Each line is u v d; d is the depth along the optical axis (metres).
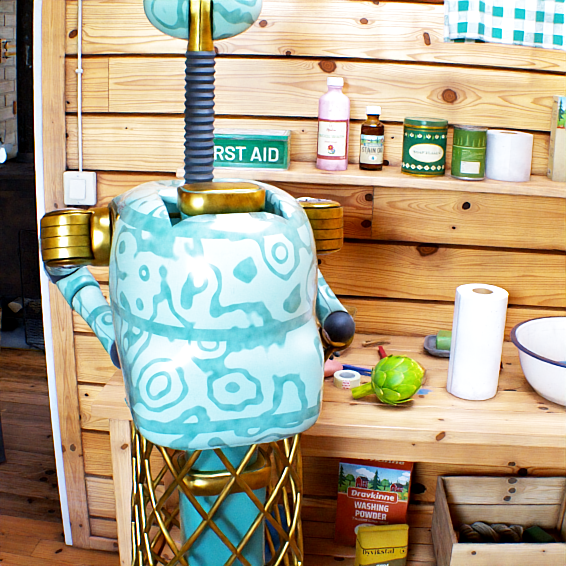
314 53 1.803
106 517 2.226
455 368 1.625
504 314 1.585
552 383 1.564
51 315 2.038
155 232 0.961
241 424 1.003
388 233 1.905
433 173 1.726
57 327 2.046
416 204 1.879
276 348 0.989
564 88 1.766
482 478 1.929
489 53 1.763
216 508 1.047
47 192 1.945
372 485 1.868
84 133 1.907
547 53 1.748
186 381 0.965
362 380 1.706
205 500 1.091
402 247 1.911
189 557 1.126
